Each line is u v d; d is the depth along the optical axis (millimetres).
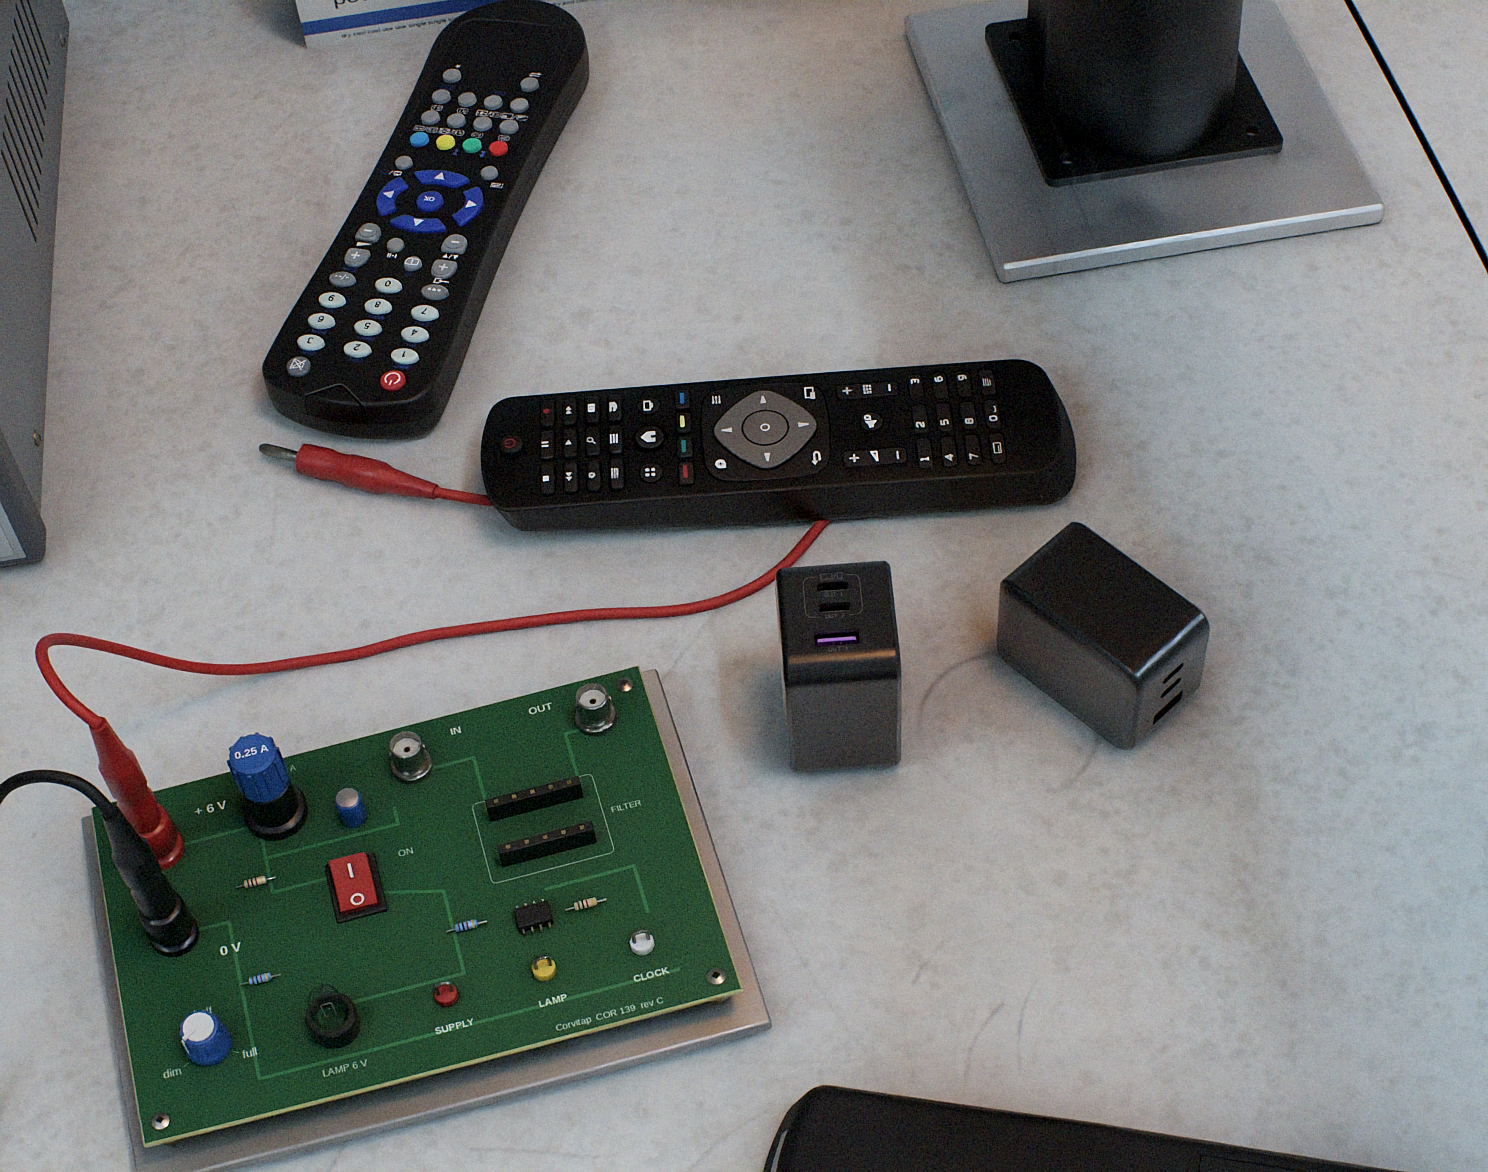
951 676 736
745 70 903
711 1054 670
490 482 766
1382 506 761
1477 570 743
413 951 672
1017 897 690
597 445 770
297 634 765
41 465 802
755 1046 670
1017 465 755
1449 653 726
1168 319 814
